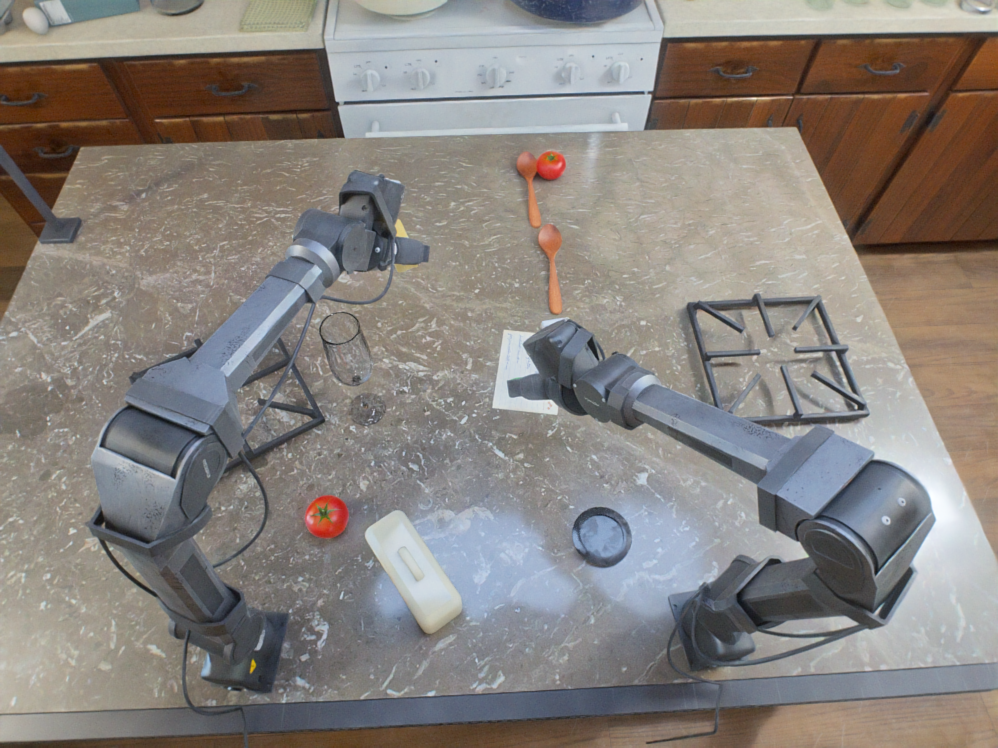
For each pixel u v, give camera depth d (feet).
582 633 2.687
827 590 1.620
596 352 2.415
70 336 3.489
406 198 4.078
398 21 4.674
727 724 4.863
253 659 2.455
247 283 3.696
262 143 4.362
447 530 2.921
